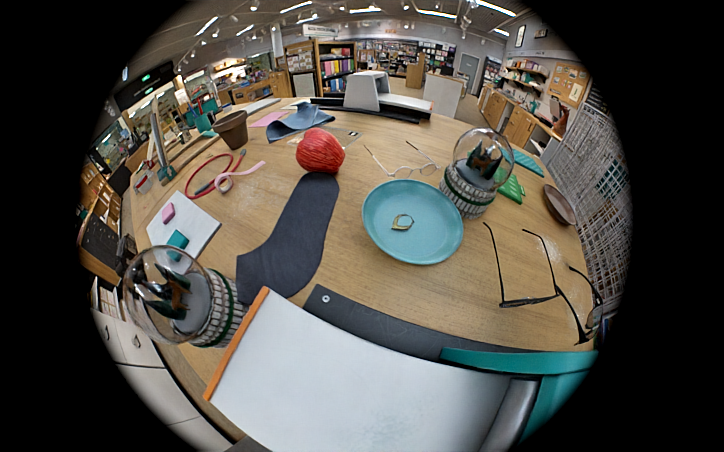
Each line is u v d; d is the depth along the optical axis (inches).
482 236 8.91
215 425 13.47
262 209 10.48
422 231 9.07
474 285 7.21
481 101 136.57
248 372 3.68
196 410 13.21
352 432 2.63
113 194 60.66
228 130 13.63
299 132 17.17
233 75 214.01
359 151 14.14
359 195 10.96
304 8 117.68
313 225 9.49
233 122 13.22
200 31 67.06
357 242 8.96
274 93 143.45
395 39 202.58
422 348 5.46
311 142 9.78
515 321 5.65
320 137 9.89
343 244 8.91
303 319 5.01
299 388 3.58
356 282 7.70
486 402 2.61
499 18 55.42
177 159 18.21
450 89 85.17
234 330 5.42
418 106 17.68
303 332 4.75
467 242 8.72
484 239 8.77
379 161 13.20
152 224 9.61
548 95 45.84
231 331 5.22
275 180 12.18
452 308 6.67
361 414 3.07
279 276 7.73
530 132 51.41
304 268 8.00
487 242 8.64
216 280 5.56
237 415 2.49
